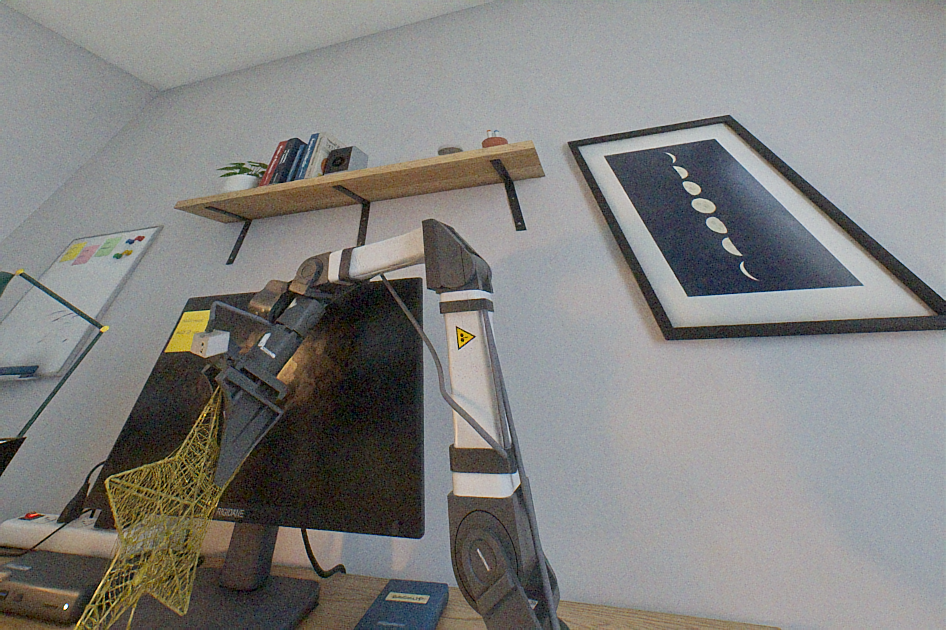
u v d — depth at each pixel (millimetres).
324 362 534
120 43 1952
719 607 376
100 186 1540
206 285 930
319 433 467
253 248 982
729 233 643
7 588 421
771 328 520
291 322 485
